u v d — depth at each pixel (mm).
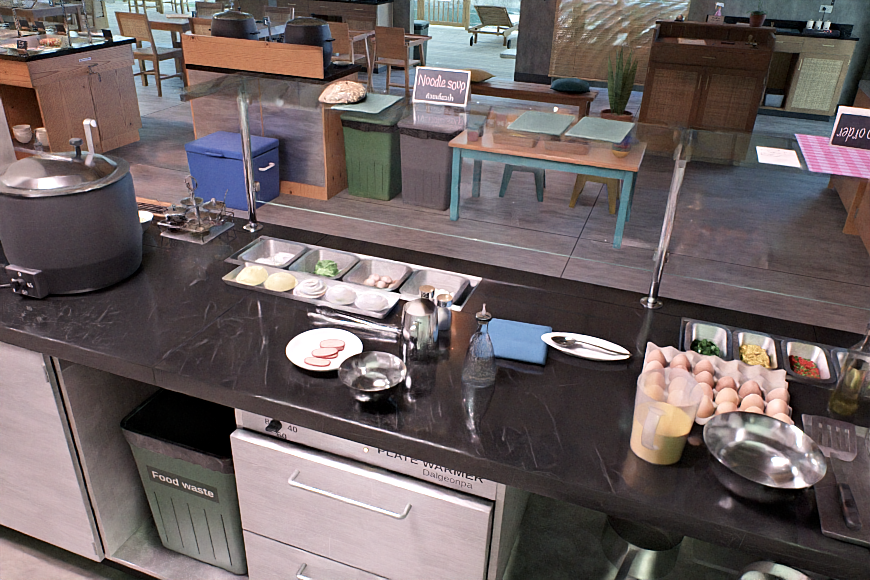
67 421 1744
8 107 5505
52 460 1814
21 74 4997
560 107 7806
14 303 1718
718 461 1173
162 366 1498
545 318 1738
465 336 1649
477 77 6522
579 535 1666
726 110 5807
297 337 1577
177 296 1777
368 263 1998
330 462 1431
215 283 1847
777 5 7677
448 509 1357
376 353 1457
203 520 1851
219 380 1459
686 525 1173
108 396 1837
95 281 1761
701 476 1247
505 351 1557
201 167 4662
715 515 1164
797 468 1229
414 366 1529
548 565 1585
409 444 1321
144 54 7512
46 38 5835
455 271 1960
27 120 5687
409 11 9157
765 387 1475
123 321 1659
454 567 1424
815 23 7608
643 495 1200
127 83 5857
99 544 1944
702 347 1684
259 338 1611
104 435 1851
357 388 1344
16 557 2118
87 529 1905
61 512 1915
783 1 7641
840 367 1573
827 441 1320
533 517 1713
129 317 1676
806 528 1145
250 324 1666
